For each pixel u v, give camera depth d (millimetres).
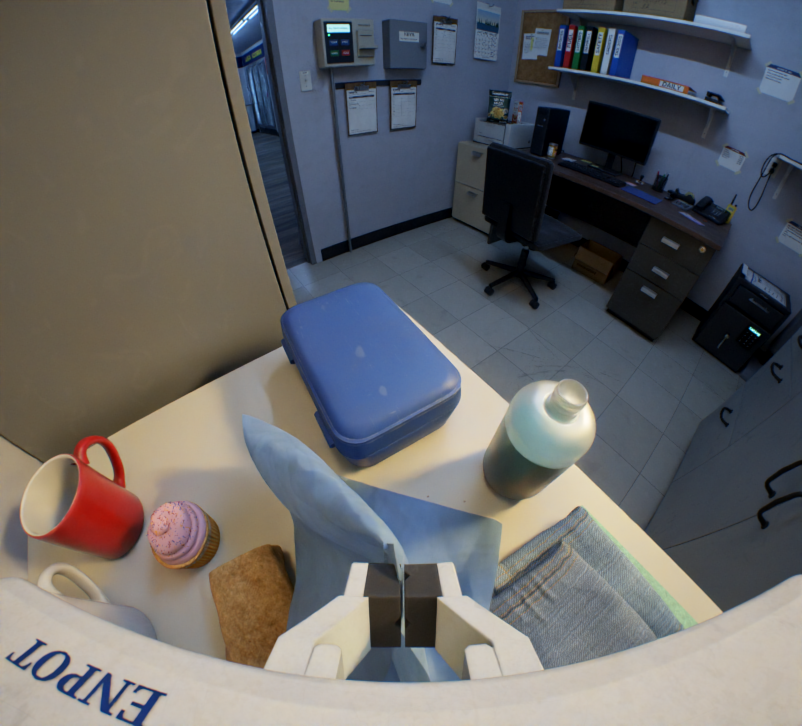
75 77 138
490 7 1538
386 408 257
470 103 2074
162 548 195
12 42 89
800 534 265
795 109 722
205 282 331
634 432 1237
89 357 283
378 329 323
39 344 234
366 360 294
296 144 1620
